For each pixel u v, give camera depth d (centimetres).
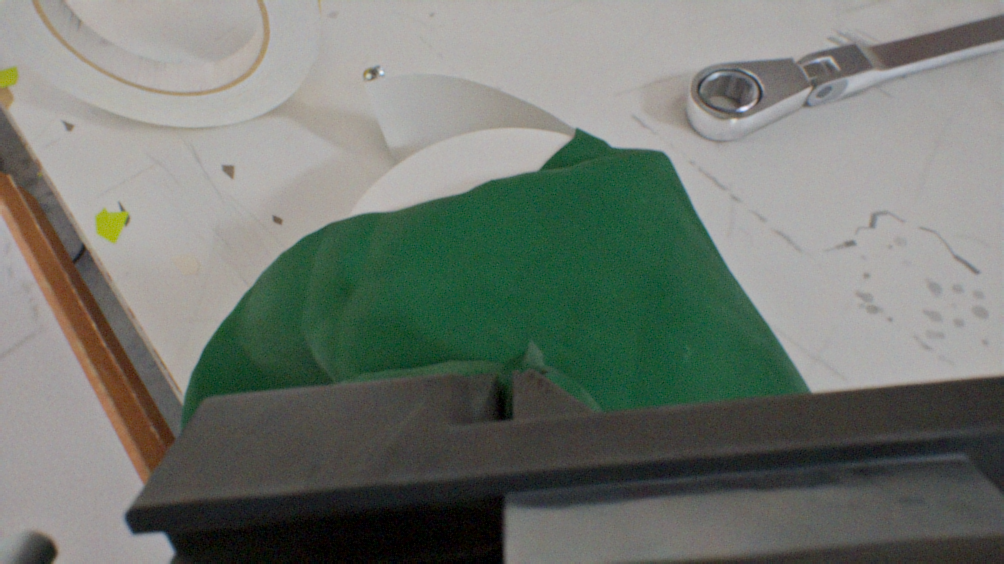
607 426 5.6
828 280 20.9
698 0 28.4
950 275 20.5
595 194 16.5
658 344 15.2
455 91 21.5
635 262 16.1
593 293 15.8
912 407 5.3
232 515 5.4
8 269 25.4
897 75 24.1
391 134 23.2
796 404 5.5
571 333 15.4
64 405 22.0
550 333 15.4
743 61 24.3
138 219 25.8
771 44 26.5
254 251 24.3
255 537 6.0
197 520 5.5
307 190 25.5
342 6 31.2
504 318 15.7
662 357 15.1
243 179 26.3
